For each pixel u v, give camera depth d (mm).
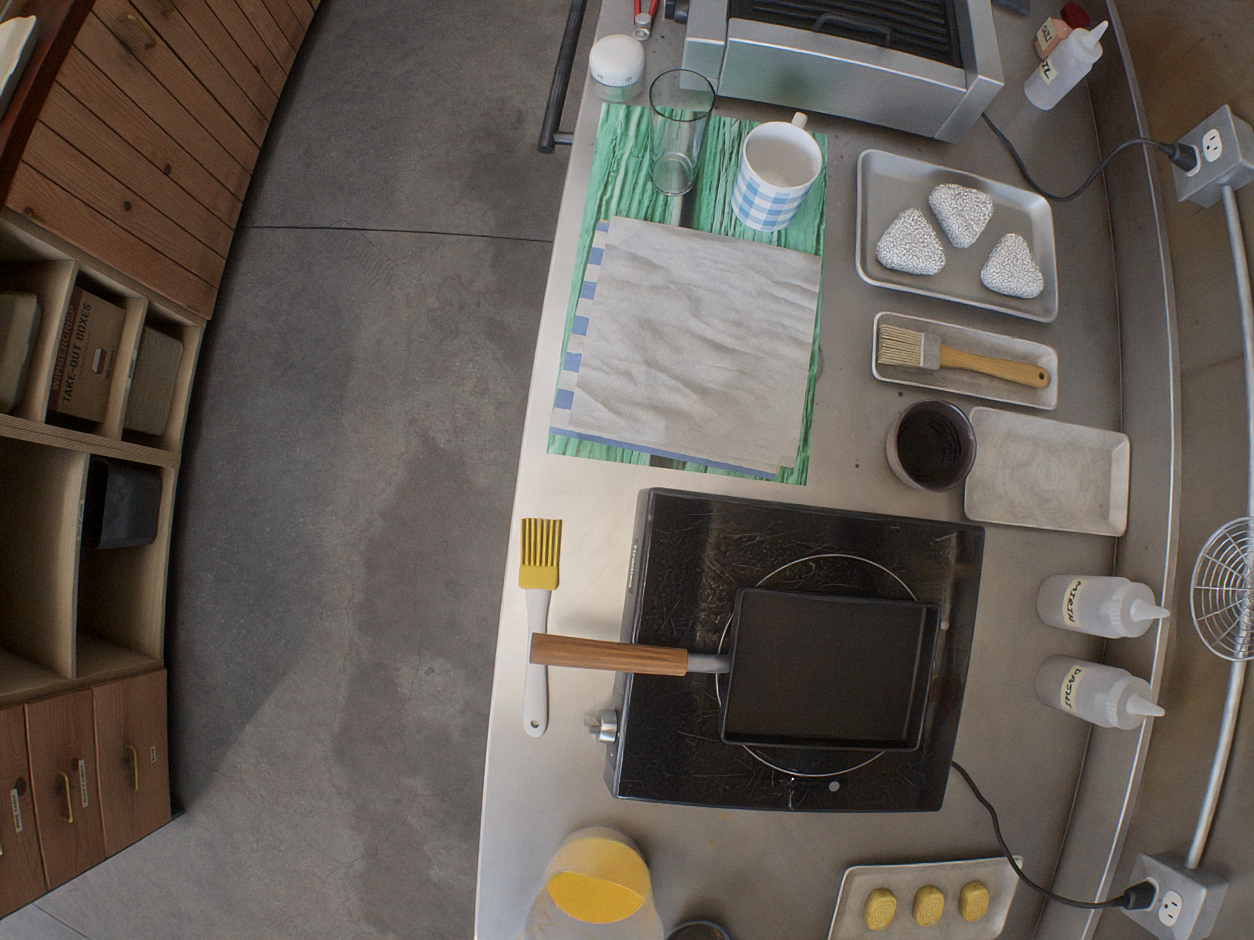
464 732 1534
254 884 1468
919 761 612
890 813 668
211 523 1571
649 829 663
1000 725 679
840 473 705
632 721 613
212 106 1309
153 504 1430
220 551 1564
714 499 639
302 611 1555
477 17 1731
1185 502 597
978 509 693
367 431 1603
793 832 665
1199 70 534
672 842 662
